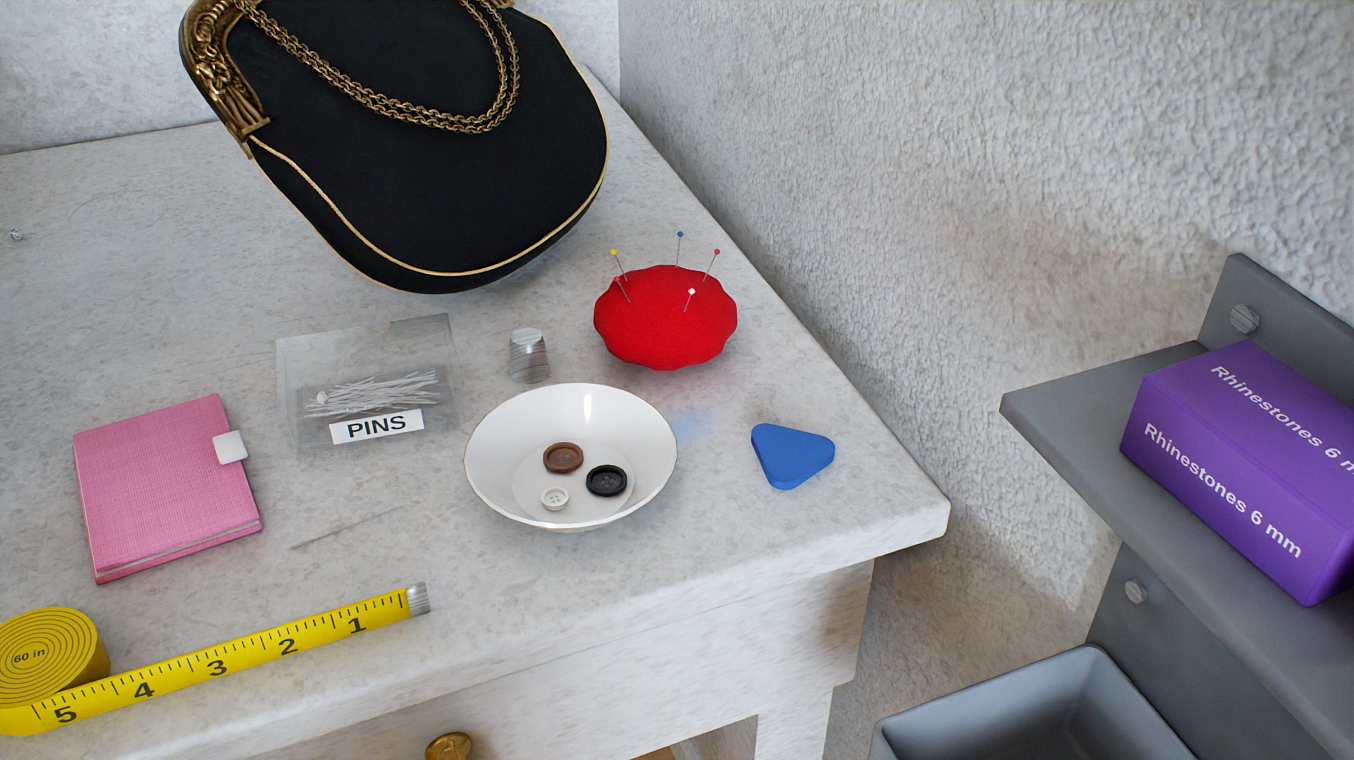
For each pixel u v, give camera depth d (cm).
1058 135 41.1
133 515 46.2
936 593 58.3
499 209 56.7
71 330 57.7
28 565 45.2
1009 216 45.0
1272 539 27.8
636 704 51.6
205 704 40.2
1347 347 31.1
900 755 44.0
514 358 53.8
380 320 58.5
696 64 72.1
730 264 62.8
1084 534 45.3
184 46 52.5
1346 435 28.4
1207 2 33.5
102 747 38.8
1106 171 39.2
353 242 53.2
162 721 39.6
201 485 47.6
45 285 60.8
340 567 45.2
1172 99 35.7
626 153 73.1
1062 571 47.3
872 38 51.6
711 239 64.9
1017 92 42.8
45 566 45.2
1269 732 37.3
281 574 44.9
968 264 48.5
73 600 43.9
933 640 59.8
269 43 54.7
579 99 63.6
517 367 54.0
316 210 52.9
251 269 62.2
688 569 45.3
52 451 50.5
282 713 40.1
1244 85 33.0
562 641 43.6
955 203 48.4
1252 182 33.5
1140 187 37.9
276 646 41.3
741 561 45.6
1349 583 27.8
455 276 55.8
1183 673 40.7
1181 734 41.6
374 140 54.2
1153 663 42.1
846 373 62.2
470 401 53.4
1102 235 40.2
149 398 53.5
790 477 48.7
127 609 43.5
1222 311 35.0
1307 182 31.7
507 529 46.9
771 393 54.0
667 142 80.7
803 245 63.5
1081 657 45.0
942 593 57.7
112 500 46.9
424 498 48.3
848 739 74.7
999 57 43.3
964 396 51.3
